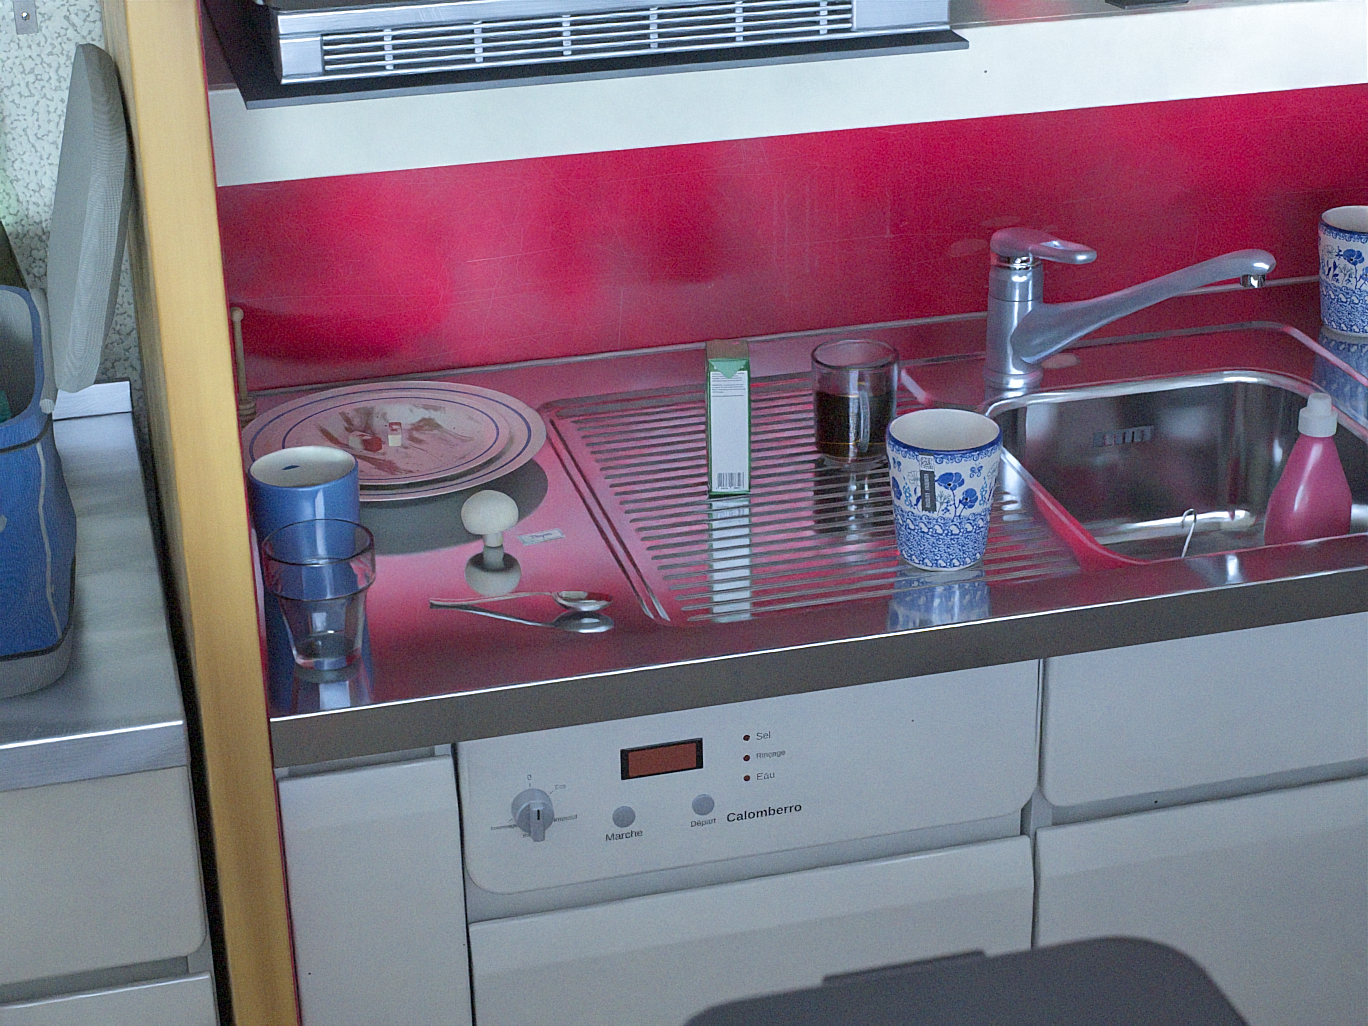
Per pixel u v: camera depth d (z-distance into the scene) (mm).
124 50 1601
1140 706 1908
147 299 1763
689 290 2328
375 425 2147
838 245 2348
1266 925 2026
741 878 1912
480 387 2193
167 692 1739
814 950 1919
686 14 1836
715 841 1857
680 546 1966
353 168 1853
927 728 1865
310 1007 1823
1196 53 1992
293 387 2263
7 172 2124
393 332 2269
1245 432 2294
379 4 1721
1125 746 1919
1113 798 1937
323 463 1894
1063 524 1991
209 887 2073
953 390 2247
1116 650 1882
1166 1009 823
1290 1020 2074
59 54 2096
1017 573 1907
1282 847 1998
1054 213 2393
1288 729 1953
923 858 1925
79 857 1748
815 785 1860
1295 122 2421
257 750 1698
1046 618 1831
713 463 2039
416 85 1778
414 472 2025
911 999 831
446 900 1817
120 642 1810
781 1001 831
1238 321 2383
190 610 1651
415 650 1790
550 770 1796
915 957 1947
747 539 1976
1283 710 1945
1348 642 1935
